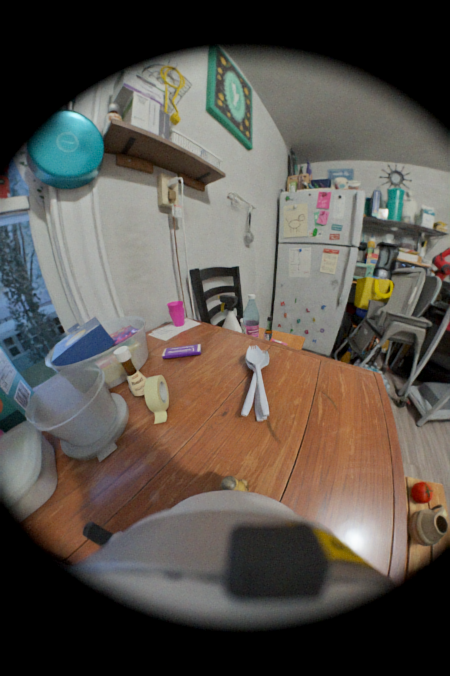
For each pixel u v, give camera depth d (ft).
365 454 0.426
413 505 0.523
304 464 0.440
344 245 3.216
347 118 1.442
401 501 0.231
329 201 2.834
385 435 0.473
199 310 2.082
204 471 0.427
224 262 2.574
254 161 2.232
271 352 1.133
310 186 3.054
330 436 0.526
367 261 3.933
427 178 1.849
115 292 1.180
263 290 4.447
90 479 0.304
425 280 2.075
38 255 0.597
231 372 0.927
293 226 3.657
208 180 1.490
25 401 0.404
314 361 1.018
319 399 0.714
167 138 0.728
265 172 2.691
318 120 1.788
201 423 0.607
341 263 3.433
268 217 3.482
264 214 3.262
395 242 3.673
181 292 1.976
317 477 0.391
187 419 0.620
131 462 0.410
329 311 4.200
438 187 1.758
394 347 4.284
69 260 0.749
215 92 0.772
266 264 4.153
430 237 2.778
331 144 2.574
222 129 1.323
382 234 3.731
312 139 2.563
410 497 0.595
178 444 0.510
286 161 3.398
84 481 0.289
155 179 1.086
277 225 4.111
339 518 0.258
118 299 1.233
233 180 2.015
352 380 0.818
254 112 1.534
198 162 1.085
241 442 0.535
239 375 0.902
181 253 1.771
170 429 0.566
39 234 0.534
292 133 2.471
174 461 0.447
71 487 0.249
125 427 0.538
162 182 1.091
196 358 1.059
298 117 1.830
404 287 2.566
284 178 3.628
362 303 3.702
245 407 0.631
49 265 0.695
